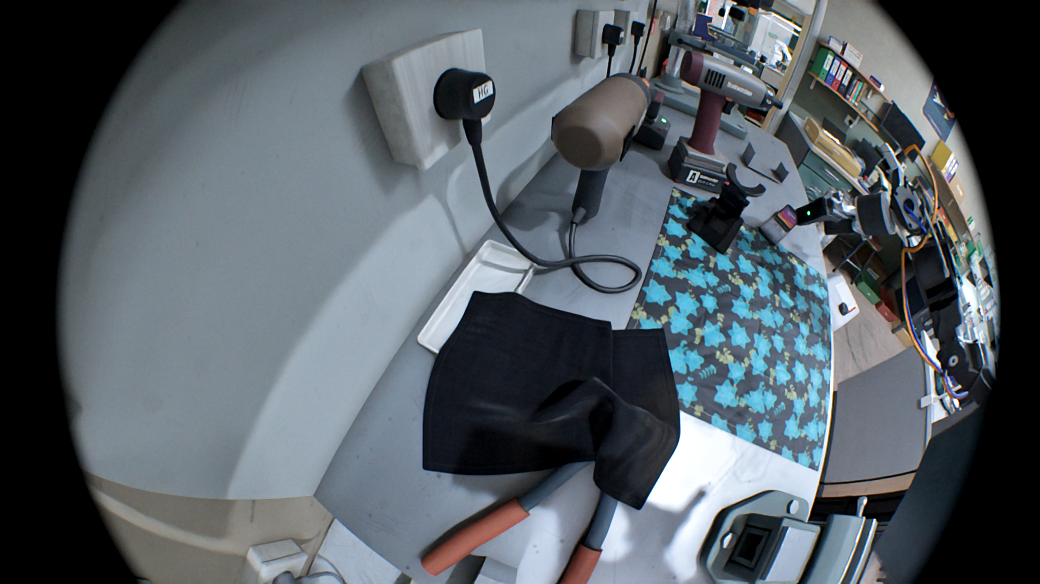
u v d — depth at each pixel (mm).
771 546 135
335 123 121
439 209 261
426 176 221
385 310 254
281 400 164
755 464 232
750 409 259
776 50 1937
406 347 303
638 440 224
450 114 152
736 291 327
